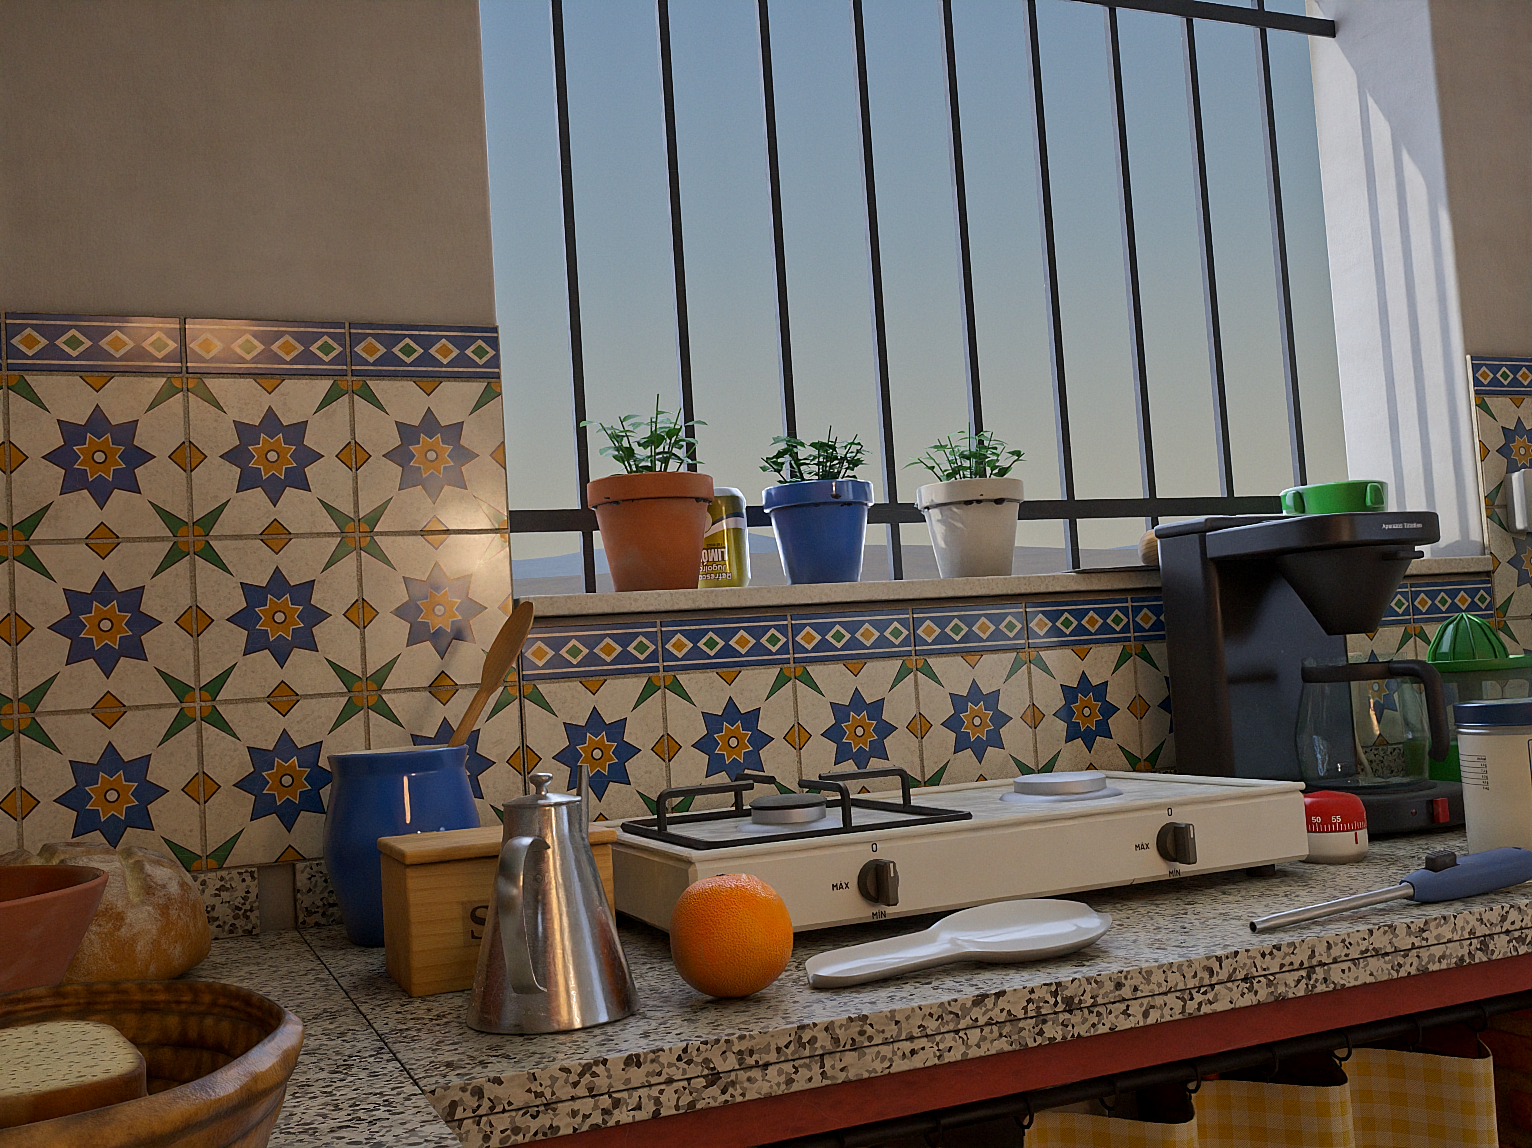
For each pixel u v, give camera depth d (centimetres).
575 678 142.6
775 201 175.0
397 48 141.9
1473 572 190.5
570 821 89.0
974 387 183.5
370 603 135.6
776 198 175.1
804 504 157.5
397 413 138.0
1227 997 94.5
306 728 132.5
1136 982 91.9
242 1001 63.7
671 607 146.2
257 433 133.0
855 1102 85.2
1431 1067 108.7
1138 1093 162.8
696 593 147.3
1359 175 208.1
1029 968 93.8
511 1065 78.3
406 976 98.9
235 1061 51.1
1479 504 192.0
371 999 97.7
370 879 116.8
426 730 136.6
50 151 129.2
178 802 127.9
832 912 106.1
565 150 165.4
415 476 138.2
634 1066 79.1
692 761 146.3
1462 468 193.9
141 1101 47.0
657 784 144.7
